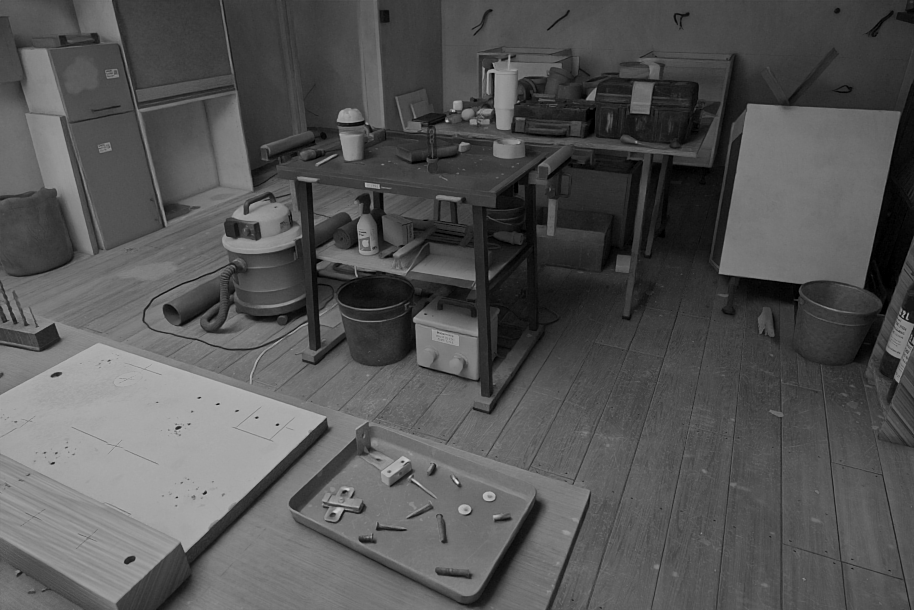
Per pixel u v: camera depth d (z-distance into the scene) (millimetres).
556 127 2422
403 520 604
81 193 3238
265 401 759
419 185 1815
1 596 533
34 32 3174
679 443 1918
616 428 1988
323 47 5866
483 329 1968
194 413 738
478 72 4727
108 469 652
